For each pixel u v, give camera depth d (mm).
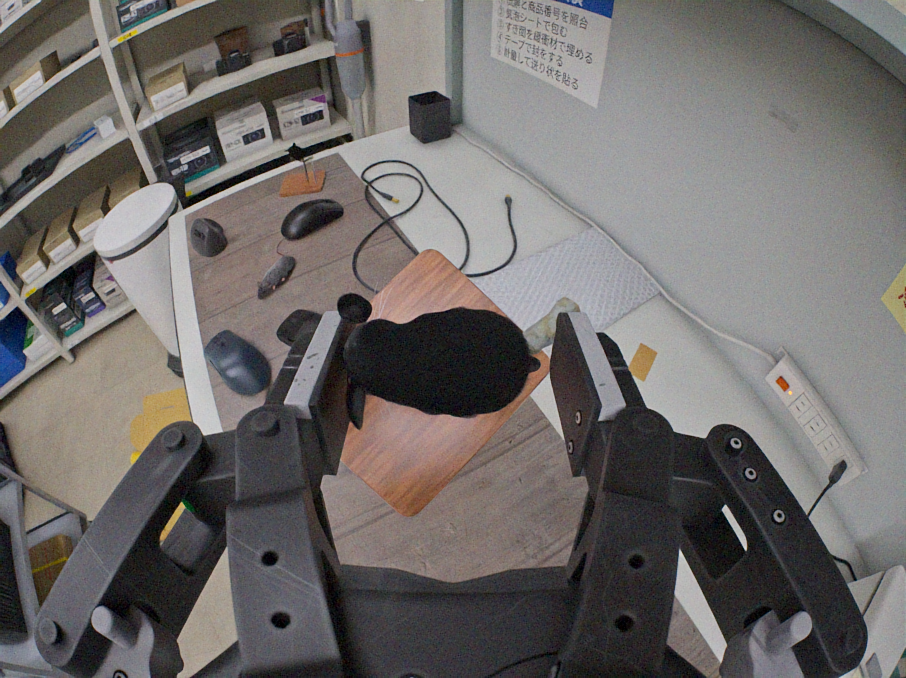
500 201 770
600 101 568
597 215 712
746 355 526
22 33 596
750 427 498
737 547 66
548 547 428
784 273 415
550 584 50
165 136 1450
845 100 224
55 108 1021
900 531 268
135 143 1145
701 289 566
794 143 320
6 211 918
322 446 86
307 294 639
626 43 458
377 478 165
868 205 259
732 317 528
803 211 352
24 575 580
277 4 1346
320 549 54
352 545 431
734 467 61
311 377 85
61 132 1128
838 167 278
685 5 337
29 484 796
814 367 410
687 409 521
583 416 85
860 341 327
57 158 1048
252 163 1523
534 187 799
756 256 448
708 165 456
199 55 1337
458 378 87
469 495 466
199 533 72
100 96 1158
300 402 79
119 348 1622
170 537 70
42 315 1354
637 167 575
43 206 1291
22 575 577
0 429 1263
